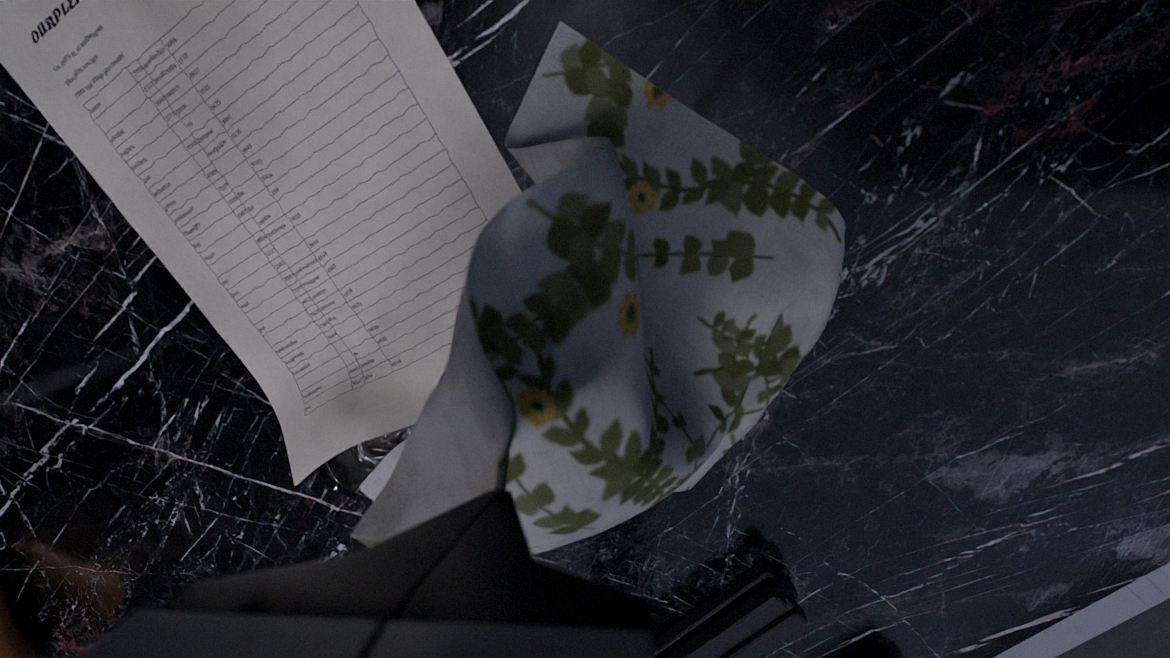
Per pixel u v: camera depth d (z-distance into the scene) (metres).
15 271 0.283
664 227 0.240
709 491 0.290
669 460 0.197
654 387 0.208
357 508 0.320
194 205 0.259
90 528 0.348
